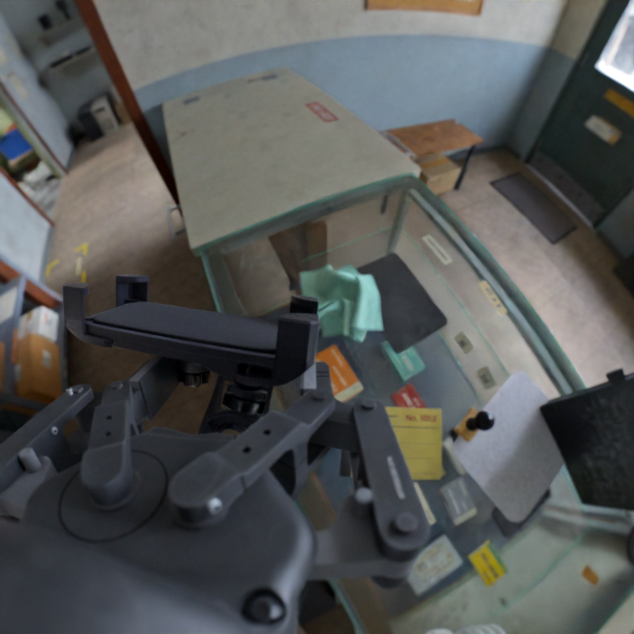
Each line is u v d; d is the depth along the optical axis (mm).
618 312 1448
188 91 1004
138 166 2361
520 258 1675
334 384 744
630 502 218
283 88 944
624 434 231
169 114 912
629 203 1412
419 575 518
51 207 2223
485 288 496
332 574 52
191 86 992
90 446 64
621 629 191
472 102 1682
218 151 739
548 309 1491
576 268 1628
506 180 2057
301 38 997
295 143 734
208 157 728
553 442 356
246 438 75
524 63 1471
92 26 607
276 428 80
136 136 2696
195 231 590
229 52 937
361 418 91
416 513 55
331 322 476
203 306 1589
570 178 1835
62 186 2386
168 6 684
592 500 282
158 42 778
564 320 1450
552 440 358
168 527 51
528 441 363
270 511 58
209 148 752
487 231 1787
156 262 1762
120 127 2900
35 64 1931
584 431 295
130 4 618
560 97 1563
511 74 1538
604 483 261
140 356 1455
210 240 576
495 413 389
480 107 1749
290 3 844
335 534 58
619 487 237
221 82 1037
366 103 1434
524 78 1601
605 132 1365
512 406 391
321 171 666
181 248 1805
